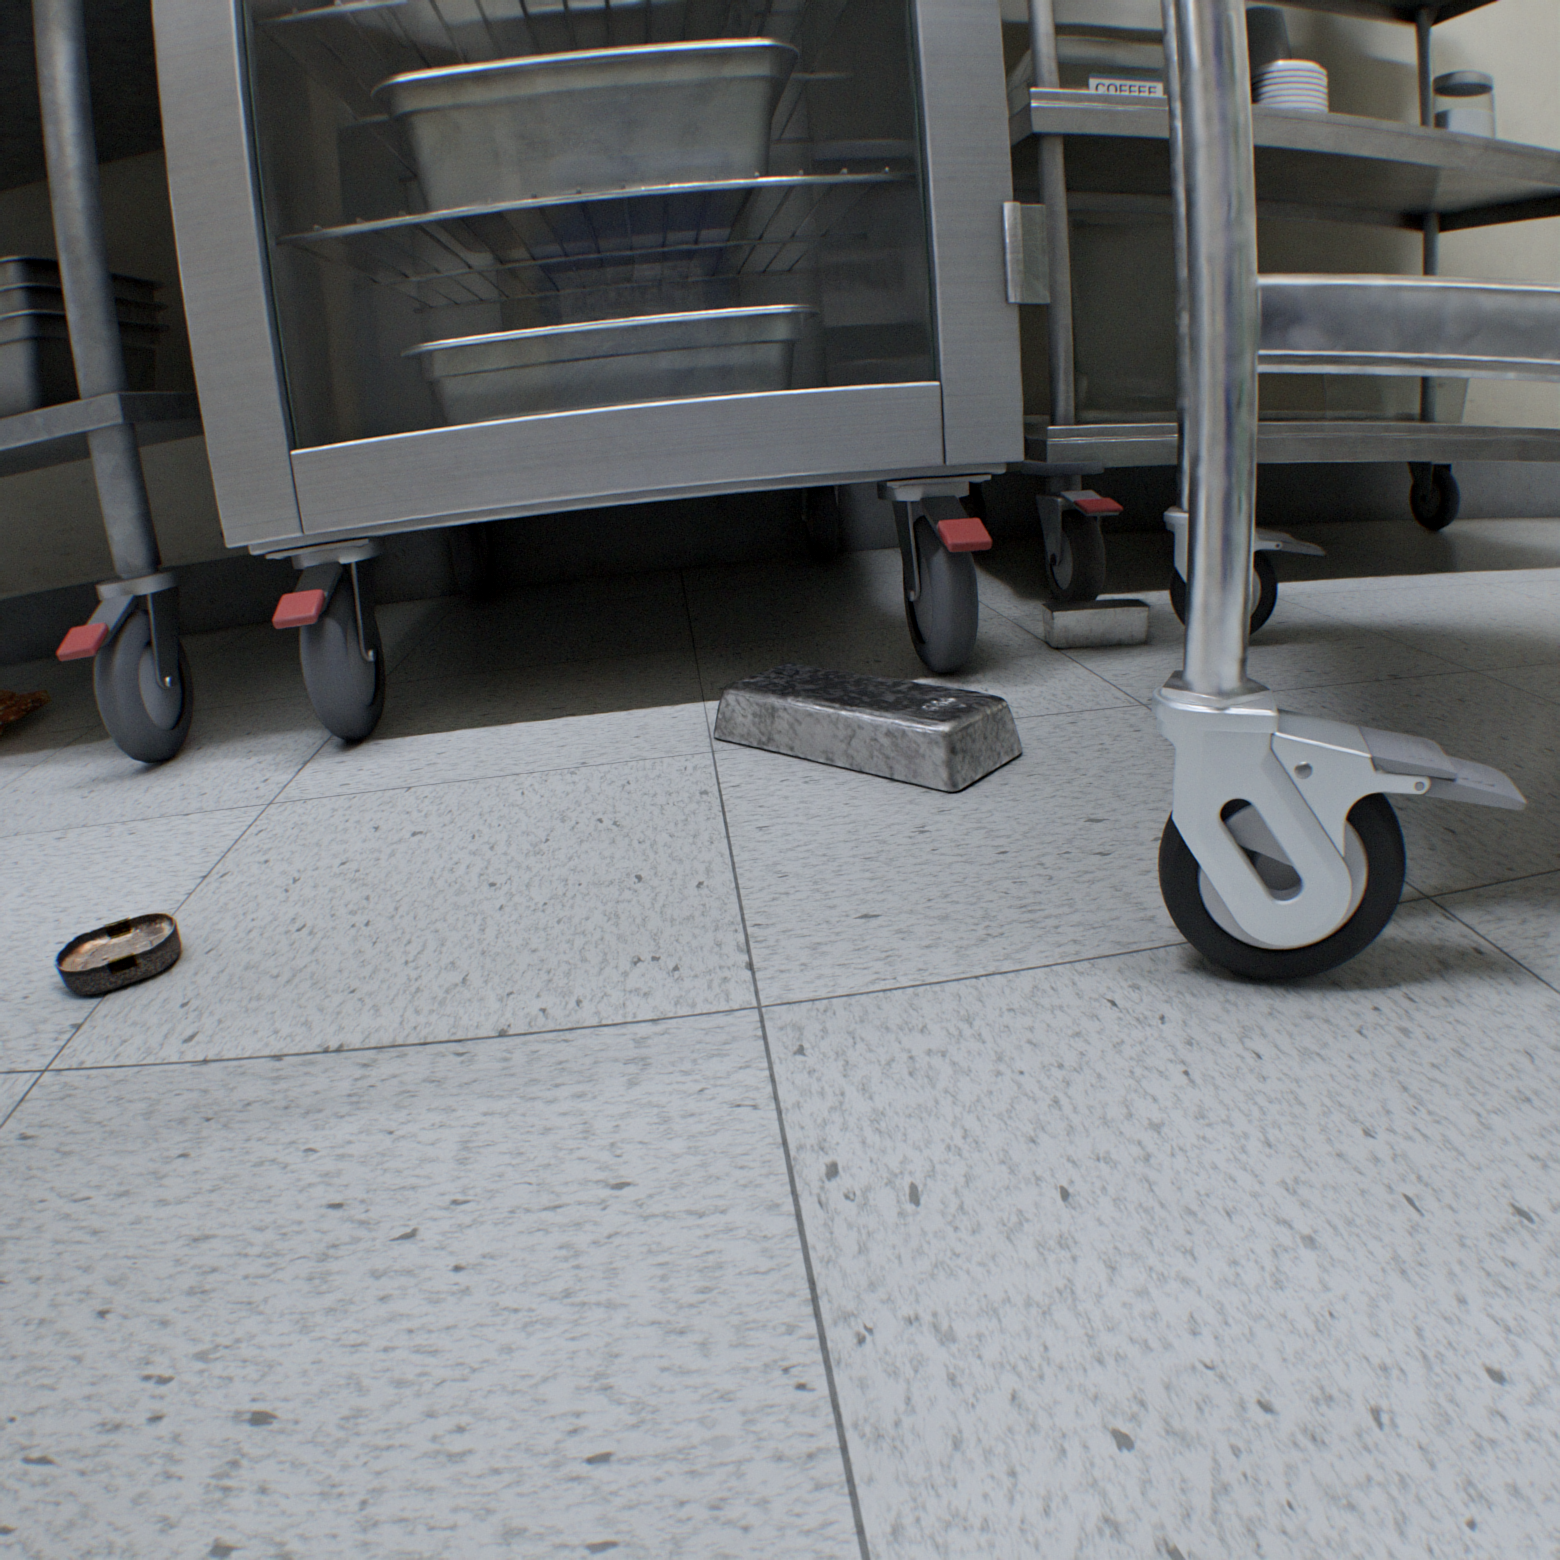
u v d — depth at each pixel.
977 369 0.675
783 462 0.685
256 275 0.596
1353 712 0.646
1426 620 0.874
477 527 1.264
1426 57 1.156
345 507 0.660
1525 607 0.908
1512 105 1.270
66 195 0.622
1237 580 0.316
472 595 1.297
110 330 0.675
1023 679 0.772
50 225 1.134
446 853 0.549
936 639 0.755
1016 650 0.855
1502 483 1.503
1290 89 0.896
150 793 0.692
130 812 0.657
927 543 0.745
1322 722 0.340
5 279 0.726
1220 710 0.327
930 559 0.741
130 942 0.453
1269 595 0.794
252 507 0.651
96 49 0.734
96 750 0.821
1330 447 0.967
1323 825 0.328
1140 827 0.508
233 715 0.883
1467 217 1.208
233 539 0.657
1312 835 0.330
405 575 1.377
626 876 0.505
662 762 0.659
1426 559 1.171
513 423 0.655
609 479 0.676
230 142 0.561
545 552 1.389
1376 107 1.263
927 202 0.638
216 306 0.600
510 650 1.016
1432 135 0.852
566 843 0.549
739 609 1.106
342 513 0.661
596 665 0.922
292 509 0.656
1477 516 1.520
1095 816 0.526
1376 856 0.329
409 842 0.567
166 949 0.437
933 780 0.575
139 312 0.951
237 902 0.507
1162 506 1.461
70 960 0.434
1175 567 0.821
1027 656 0.834
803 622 1.018
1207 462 0.306
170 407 0.767
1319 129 0.845
